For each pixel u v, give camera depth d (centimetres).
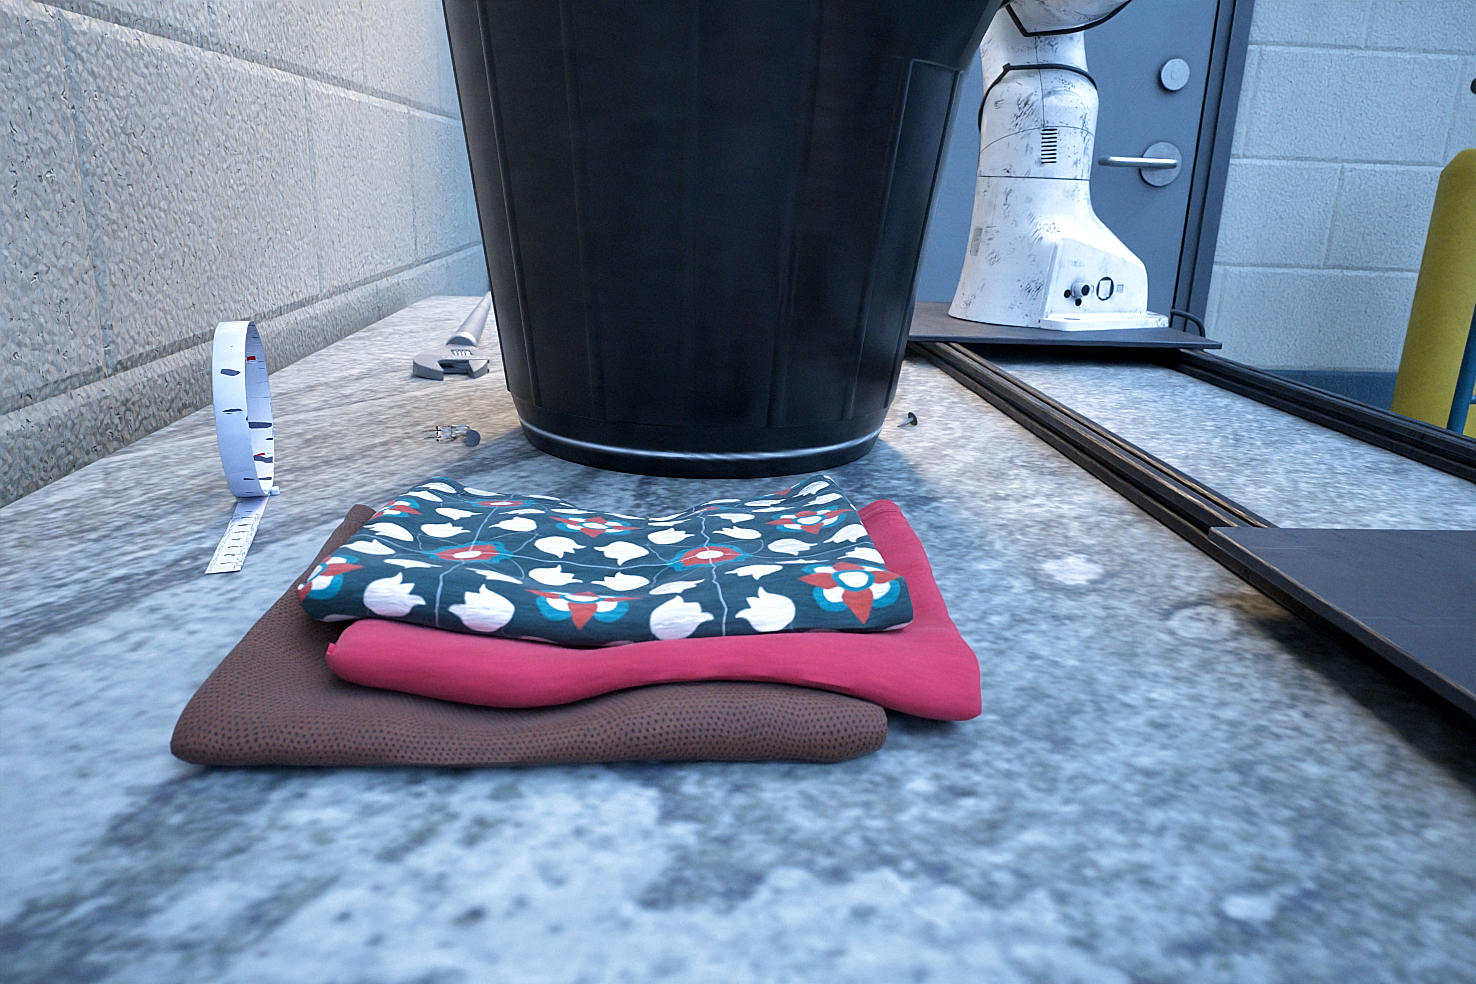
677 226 50.3
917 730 31.1
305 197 96.7
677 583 34.7
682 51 47.1
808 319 53.4
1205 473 61.4
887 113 51.1
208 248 76.2
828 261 52.6
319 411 68.5
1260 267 209.5
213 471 54.4
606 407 55.0
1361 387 218.0
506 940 22.0
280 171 90.3
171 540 44.3
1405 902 24.2
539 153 51.2
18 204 53.7
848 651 30.3
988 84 103.3
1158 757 30.1
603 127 49.1
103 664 33.2
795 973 21.3
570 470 57.0
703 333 52.4
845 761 29.3
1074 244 102.3
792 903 23.4
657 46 47.1
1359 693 34.5
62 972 20.6
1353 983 21.6
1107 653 36.8
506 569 35.1
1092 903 23.8
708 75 47.5
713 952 21.8
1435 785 29.2
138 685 32.0
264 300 87.0
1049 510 53.1
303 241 96.3
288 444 60.1
